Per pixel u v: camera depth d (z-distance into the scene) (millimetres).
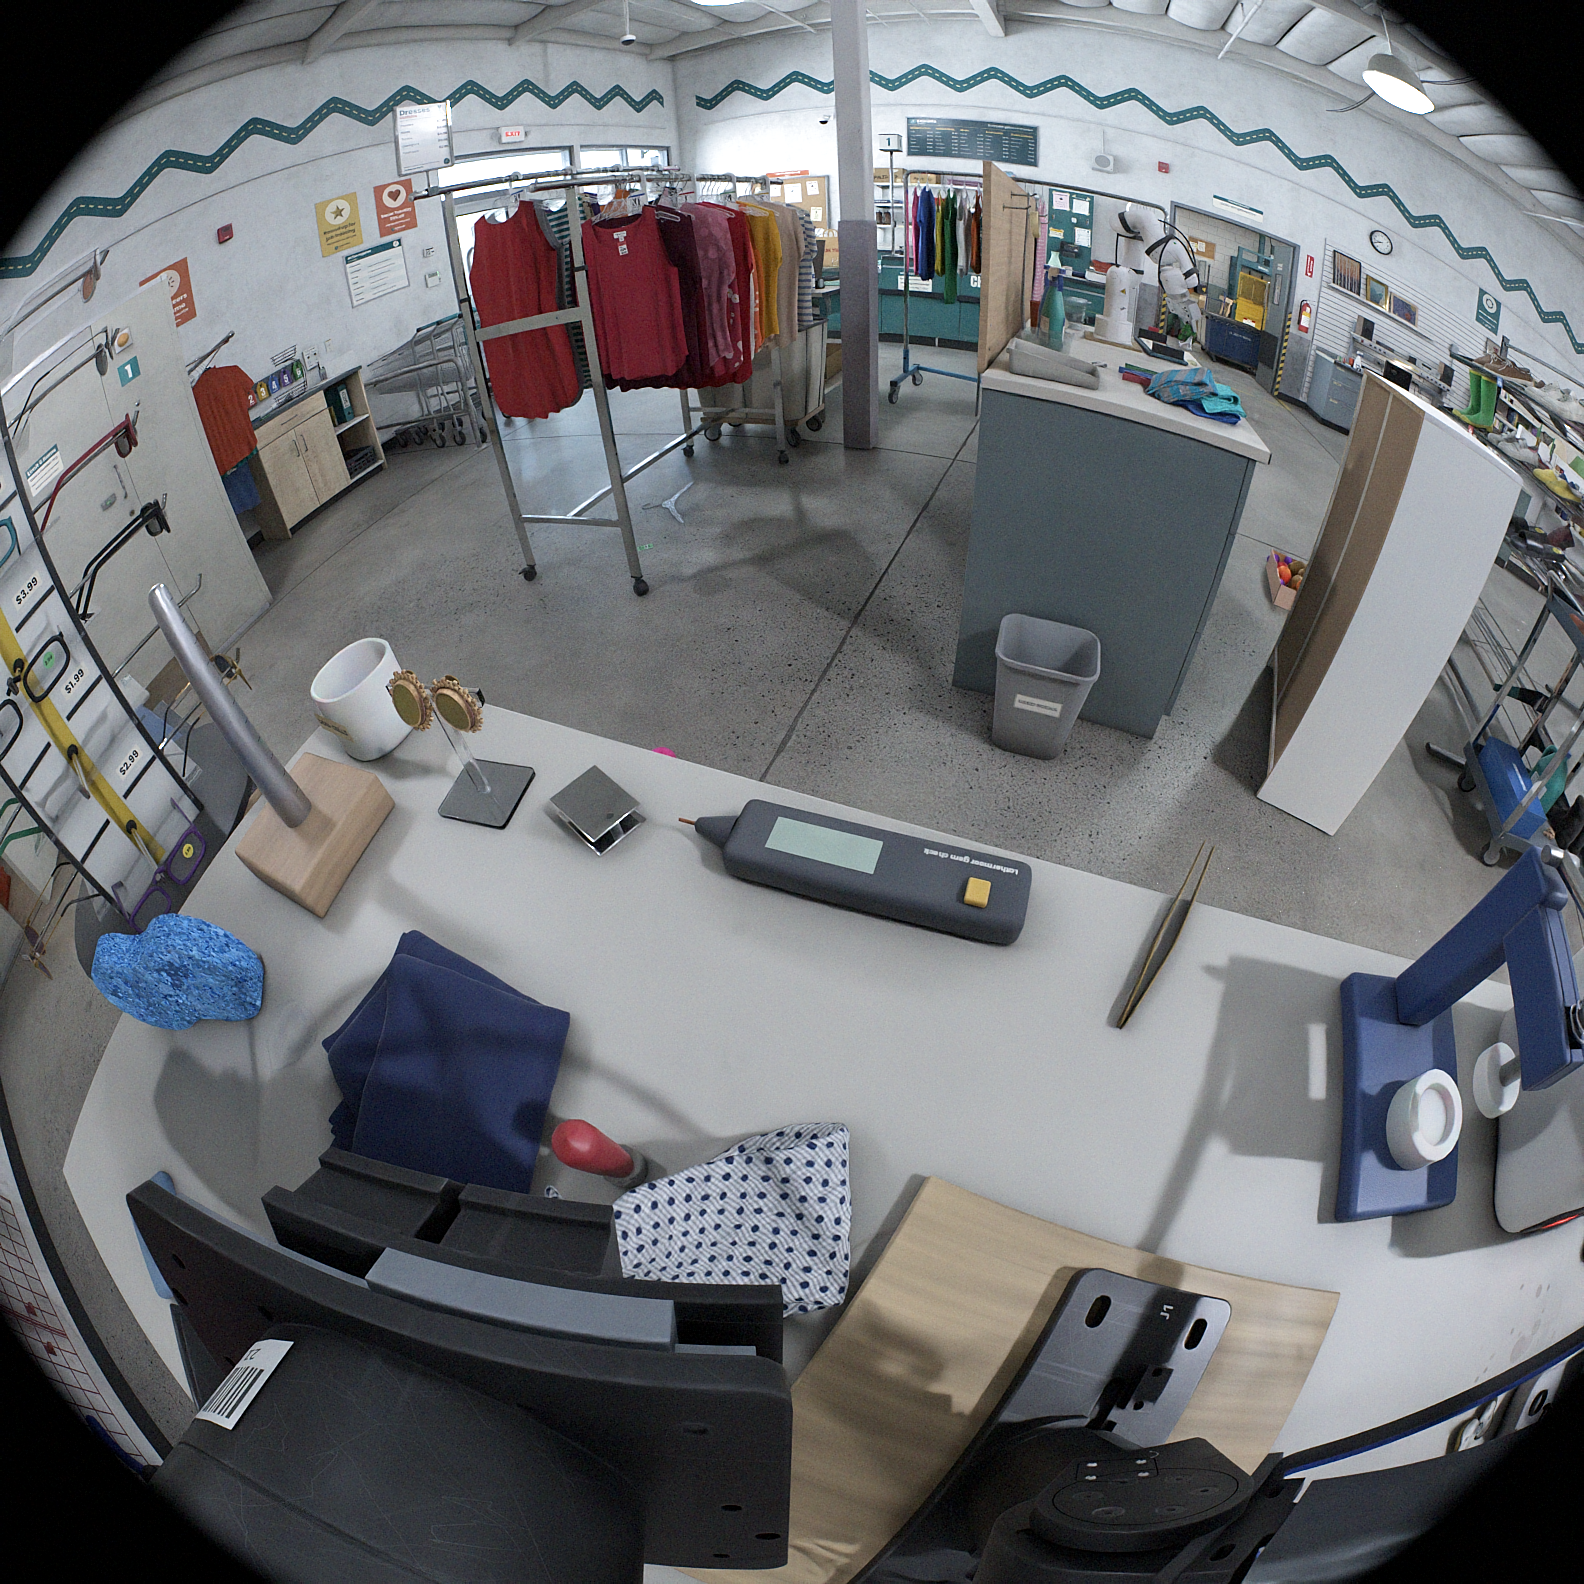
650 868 317
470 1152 205
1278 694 1579
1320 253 3514
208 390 1841
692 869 316
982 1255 187
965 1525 96
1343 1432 81
